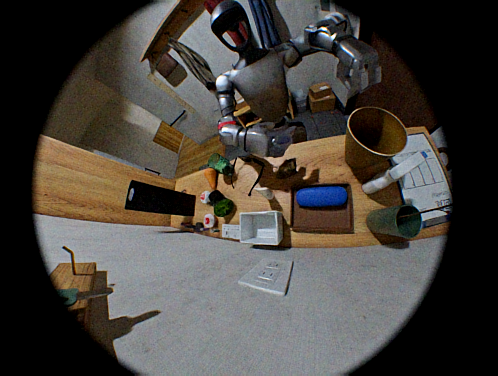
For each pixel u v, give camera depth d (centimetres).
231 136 27.2
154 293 8.3
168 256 20.3
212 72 94.9
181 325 5.4
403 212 12.3
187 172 241.2
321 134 108.1
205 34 53.1
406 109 24.1
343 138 29.7
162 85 98.6
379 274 8.3
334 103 94.2
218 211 42.4
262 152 27.1
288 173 36.0
